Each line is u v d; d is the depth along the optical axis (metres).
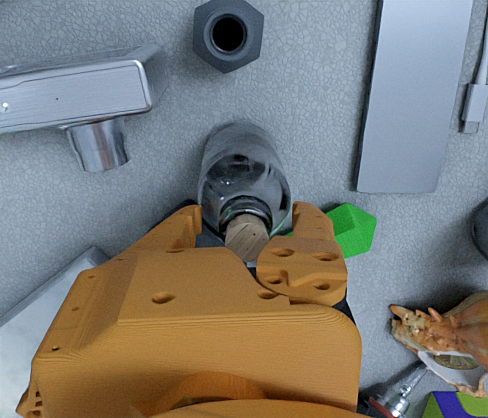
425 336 0.275
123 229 0.266
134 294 0.093
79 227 0.265
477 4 0.219
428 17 0.213
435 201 0.262
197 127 0.242
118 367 0.089
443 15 0.213
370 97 0.229
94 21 0.220
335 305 0.097
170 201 0.259
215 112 0.239
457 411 0.307
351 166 0.252
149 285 0.096
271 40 0.224
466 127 0.240
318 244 0.114
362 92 0.236
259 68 0.230
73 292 0.109
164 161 0.249
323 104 0.238
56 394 0.092
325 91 0.235
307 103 0.237
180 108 0.237
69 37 0.222
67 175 0.252
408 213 0.265
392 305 0.289
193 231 0.168
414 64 0.222
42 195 0.257
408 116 0.233
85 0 0.216
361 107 0.239
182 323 0.086
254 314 0.087
